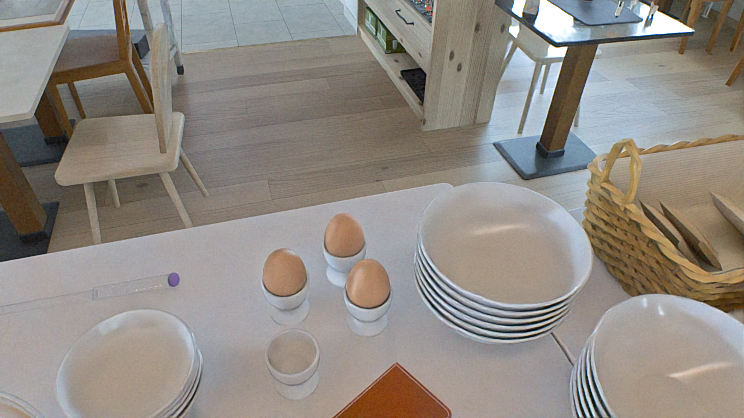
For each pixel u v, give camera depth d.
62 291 0.528
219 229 0.607
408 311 0.522
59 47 1.693
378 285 0.451
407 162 2.471
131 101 2.865
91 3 4.111
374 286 0.449
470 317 0.421
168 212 2.150
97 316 0.505
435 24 2.285
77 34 2.819
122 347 0.434
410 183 2.345
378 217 0.631
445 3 2.229
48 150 2.453
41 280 0.538
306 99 2.920
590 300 0.538
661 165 0.589
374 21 3.303
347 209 0.641
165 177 1.743
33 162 2.380
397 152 2.534
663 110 2.955
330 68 3.235
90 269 0.553
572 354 0.487
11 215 1.872
